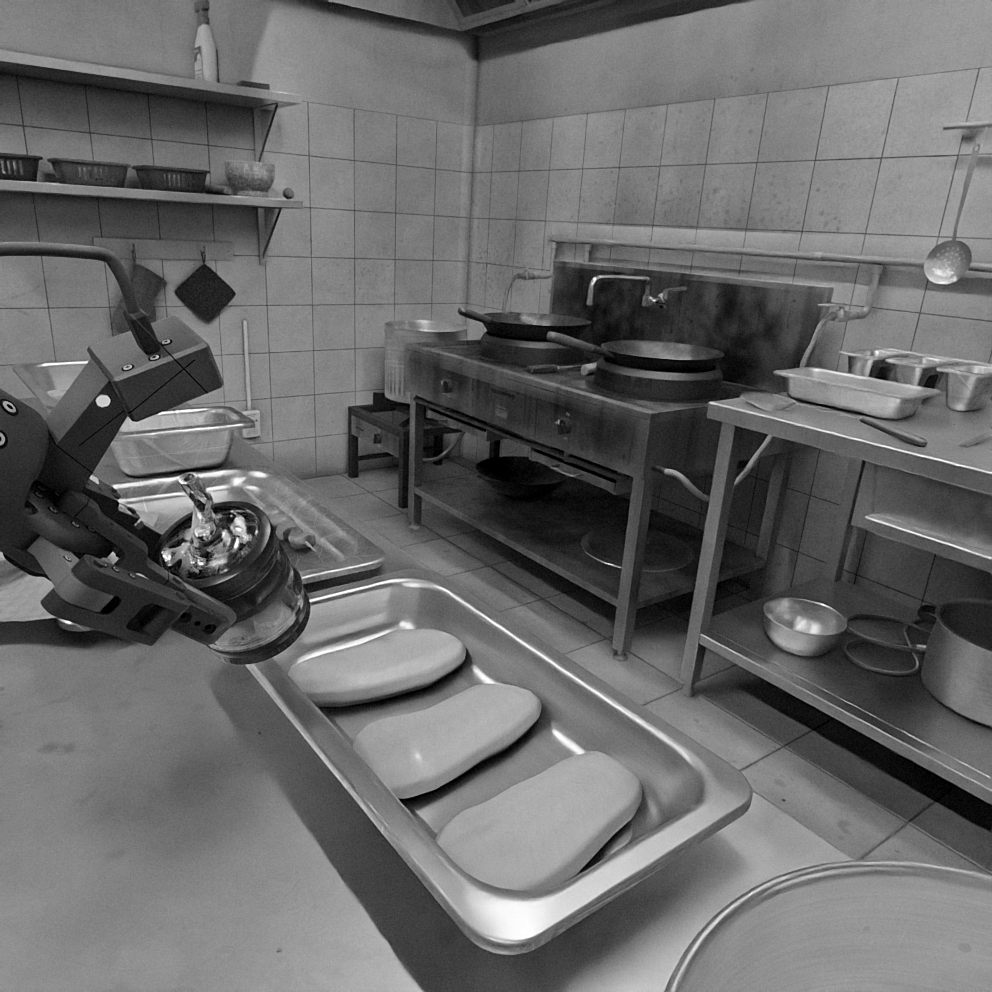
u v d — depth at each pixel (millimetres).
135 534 408
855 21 2104
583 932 354
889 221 2117
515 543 2497
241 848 390
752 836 417
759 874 392
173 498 857
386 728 457
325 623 569
